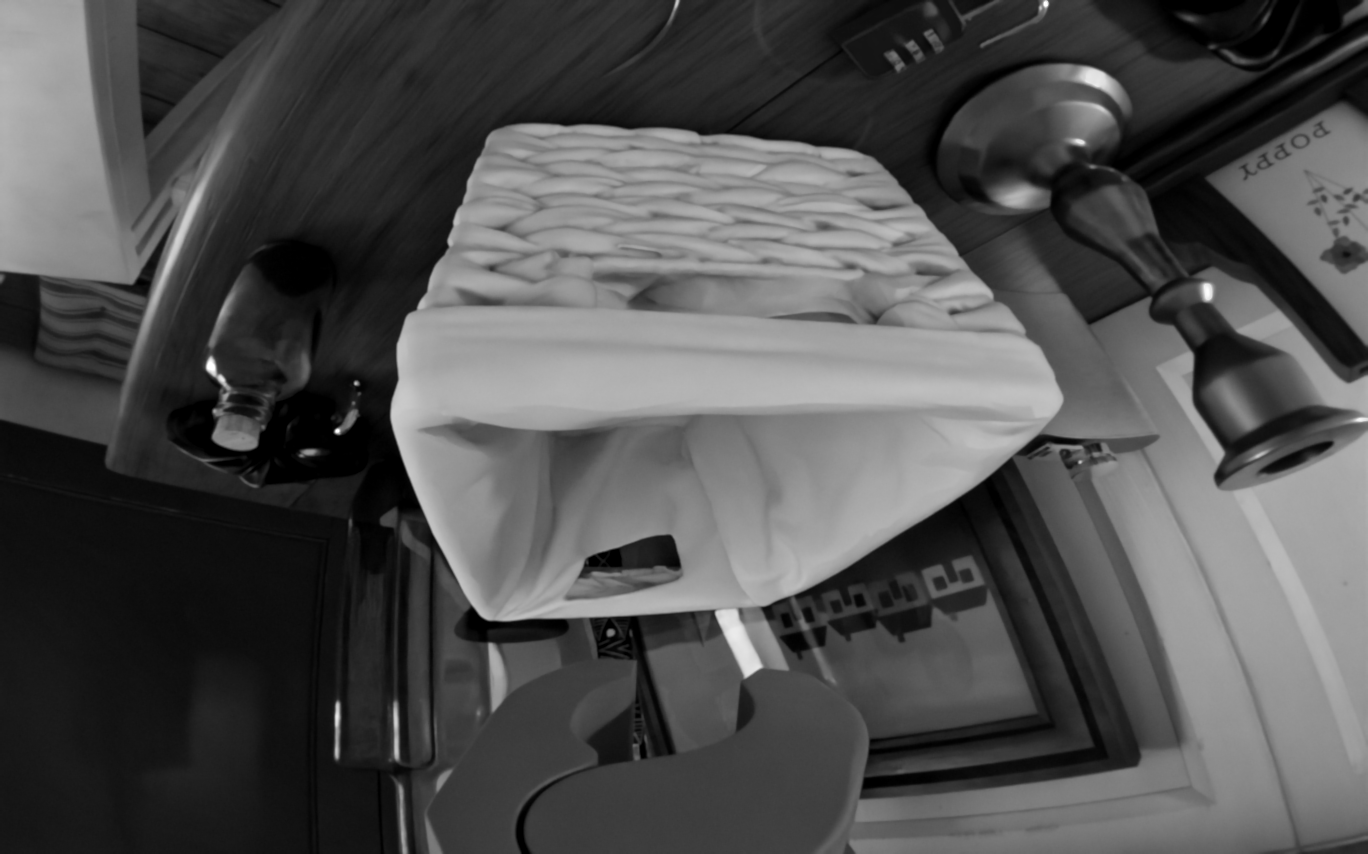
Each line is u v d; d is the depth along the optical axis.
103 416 1.024
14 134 0.226
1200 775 0.227
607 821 0.087
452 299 0.139
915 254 0.180
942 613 0.335
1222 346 0.147
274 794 0.670
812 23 0.175
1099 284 0.314
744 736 0.118
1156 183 0.225
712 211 0.180
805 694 0.147
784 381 0.129
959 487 0.191
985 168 0.217
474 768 0.101
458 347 0.124
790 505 0.284
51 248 0.298
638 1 0.165
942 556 0.342
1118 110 0.196
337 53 0.166
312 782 0.707
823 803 0.092
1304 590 0.229
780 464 0.276
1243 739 0.219
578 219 0.165
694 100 0.201
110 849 0.503
